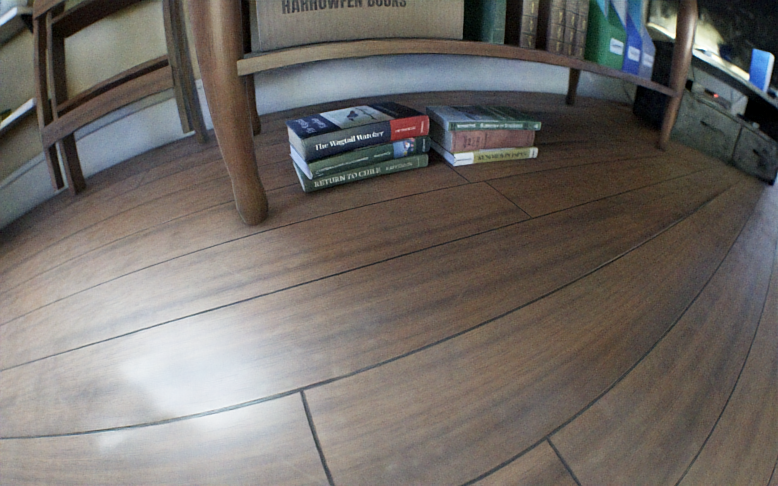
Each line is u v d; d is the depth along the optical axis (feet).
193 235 1.168
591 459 0.518
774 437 0.343
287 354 0.762
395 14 1.182
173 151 2.121
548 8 1.418
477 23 1.443
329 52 0.920
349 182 1.467
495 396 0.672
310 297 0.916
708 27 1.889
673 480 0.413
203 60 0.743
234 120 0.919
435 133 1.698
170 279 0.963
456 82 3.254
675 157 2.208
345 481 0.524
